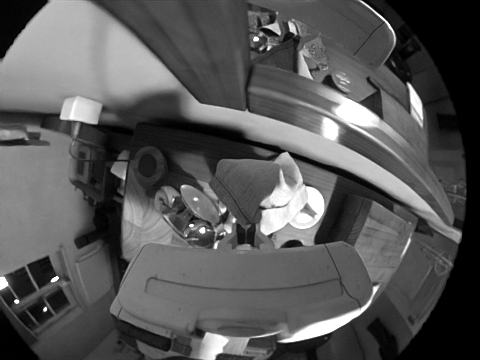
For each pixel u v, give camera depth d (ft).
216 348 1.356
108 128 4.187
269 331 0.222
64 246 3.111
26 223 1.678
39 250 2.045
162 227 1.329
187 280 0.315
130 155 1.325
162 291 0.292
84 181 2.998
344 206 0.937
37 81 0.251
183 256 0.385
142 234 1.394
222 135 1.459
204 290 0.295
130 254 1.478
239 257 0.366
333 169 1.210
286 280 0.281
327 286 0.240
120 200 3.100
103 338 4.248
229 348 1.632
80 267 3.669
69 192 3.259
